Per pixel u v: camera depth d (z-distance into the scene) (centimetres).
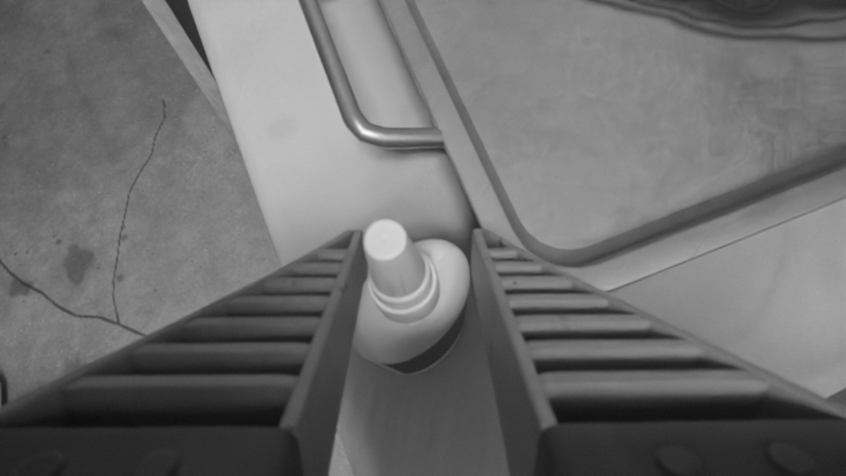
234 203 104.3
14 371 95.2
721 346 19.2
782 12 23.6
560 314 8.8
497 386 8.7
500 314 8.3
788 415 6.3
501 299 8.7
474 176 17.5
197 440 5.4
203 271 99.8
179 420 6.6
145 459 5.1
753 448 5.3
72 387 6.3
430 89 18.8
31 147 111.8
